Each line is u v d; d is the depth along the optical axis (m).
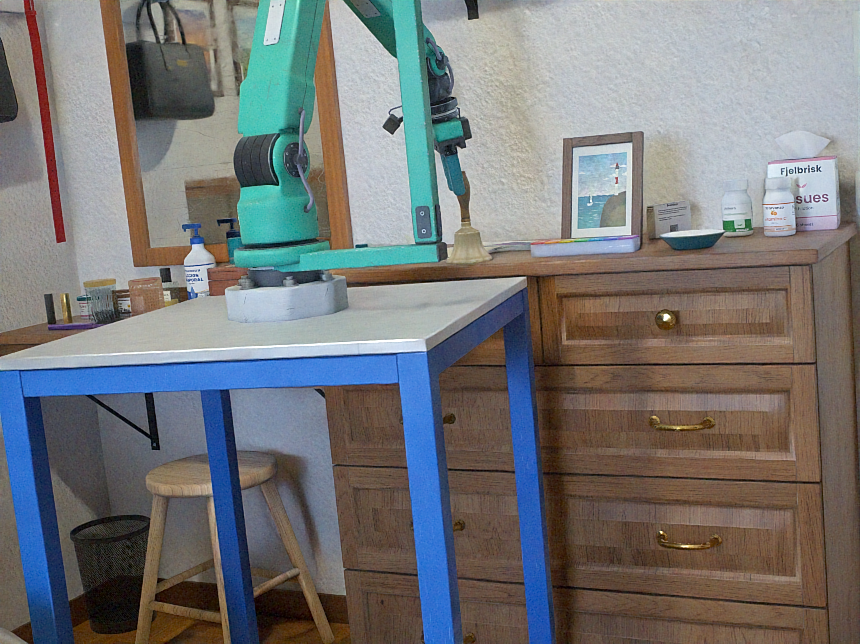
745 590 1.964
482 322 1.659
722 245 1.993
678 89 2.339
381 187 2.661
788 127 2.261
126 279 3.022
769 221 2.055
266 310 1.670
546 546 1.996
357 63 2.635
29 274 2.936
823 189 2.089
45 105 2.900
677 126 2.352
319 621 2.775
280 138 1.677
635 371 1.983
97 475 3.136
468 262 2.088
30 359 1.541
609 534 2.054
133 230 2.955
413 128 1.609
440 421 1.432
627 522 2.036
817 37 2.212
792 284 1.848
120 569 3.116
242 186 1.717
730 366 1.912
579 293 2.004
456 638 1.453
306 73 1.717
